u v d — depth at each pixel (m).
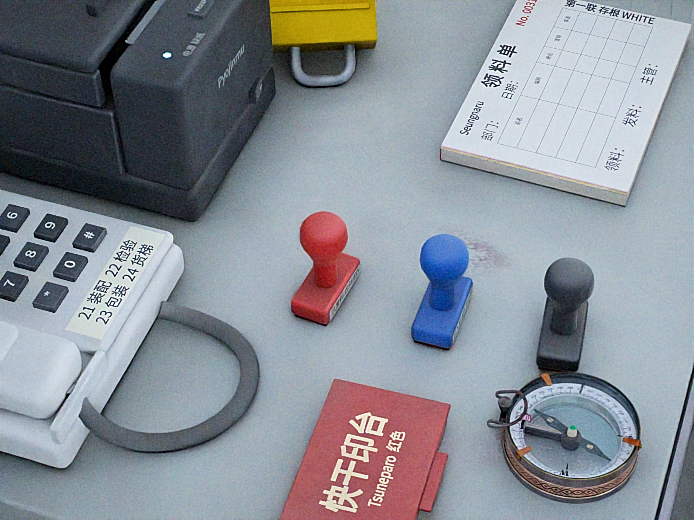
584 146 0.998
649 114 1.019
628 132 1.007
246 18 0.960
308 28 1.046
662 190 0.988
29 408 0.815
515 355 0.893
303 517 0.797
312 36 1.047
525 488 0.827
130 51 0.908
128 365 0.894
